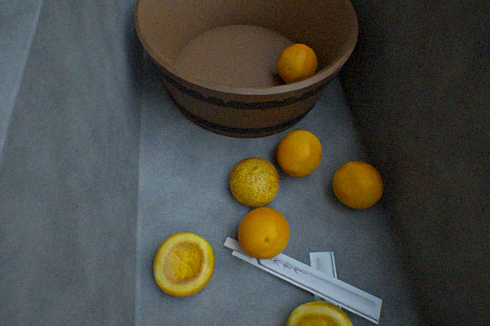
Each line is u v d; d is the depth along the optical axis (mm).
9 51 192
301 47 487
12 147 170
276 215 375
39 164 196
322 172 474
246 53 565
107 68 351
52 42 227
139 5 429
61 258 212
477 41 278
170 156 473
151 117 505
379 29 432
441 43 321
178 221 426
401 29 384
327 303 350
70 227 229
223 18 584
